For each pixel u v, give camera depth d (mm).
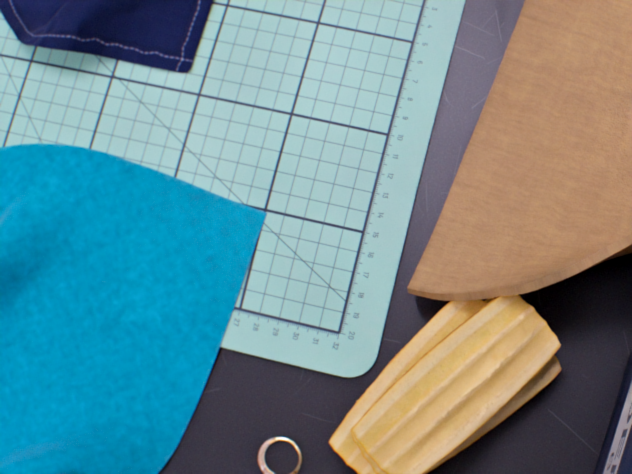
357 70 554
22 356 517
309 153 545
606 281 548
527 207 542
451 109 557
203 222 533
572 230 537
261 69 550
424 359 497
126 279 525
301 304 532
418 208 547
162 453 513
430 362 497
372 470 508
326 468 522
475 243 532
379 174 546
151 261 528
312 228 539
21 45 543
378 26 559
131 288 525
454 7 564
